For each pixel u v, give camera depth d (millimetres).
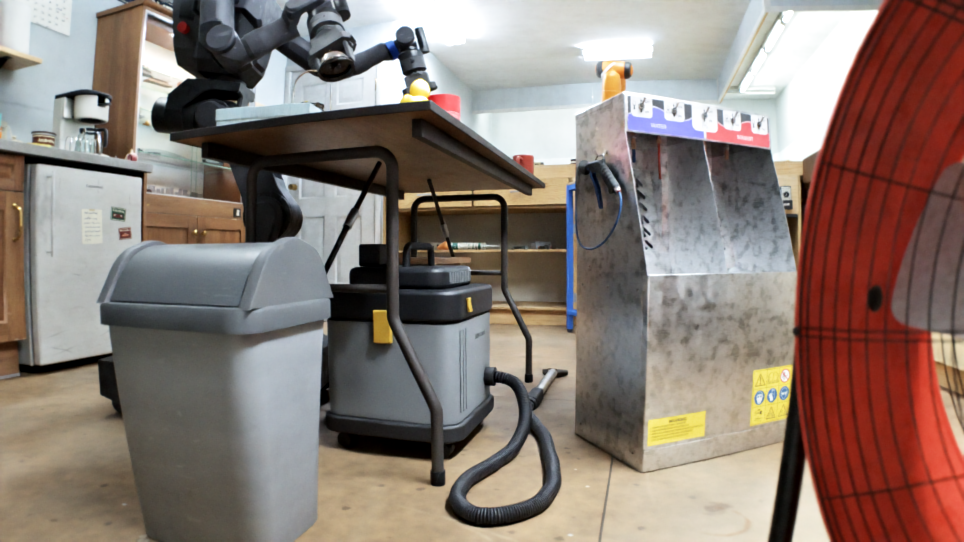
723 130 1277
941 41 343
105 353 2160
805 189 3883
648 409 1127
